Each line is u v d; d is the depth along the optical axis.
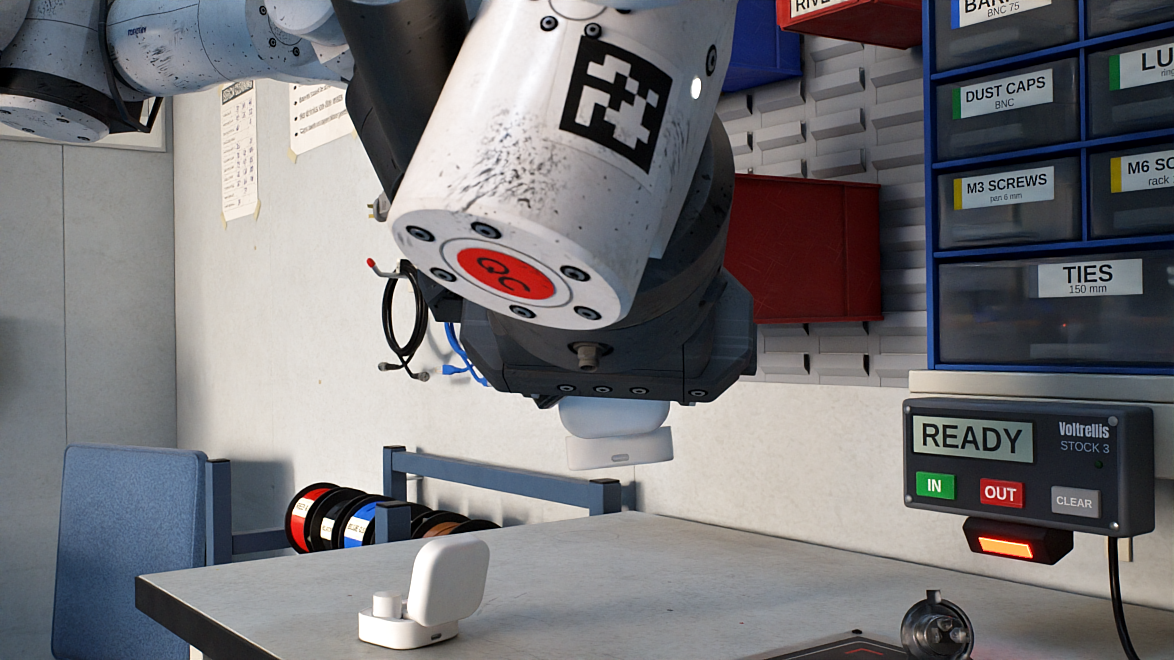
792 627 0.796
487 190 0.263
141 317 2.749
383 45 0.301
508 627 0.807
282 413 2.251
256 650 0.762
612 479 1.341
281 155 2.244
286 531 1.617
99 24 0.738
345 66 0.640
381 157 0.605
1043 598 0.869
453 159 0.270
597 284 0.277
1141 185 0.690
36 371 2.613
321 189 2.092
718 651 0.740
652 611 0.847
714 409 1.253
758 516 1.200
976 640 0.757
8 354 2.579
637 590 0.916
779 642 0.759
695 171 0.341
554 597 0.896
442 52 0.310
